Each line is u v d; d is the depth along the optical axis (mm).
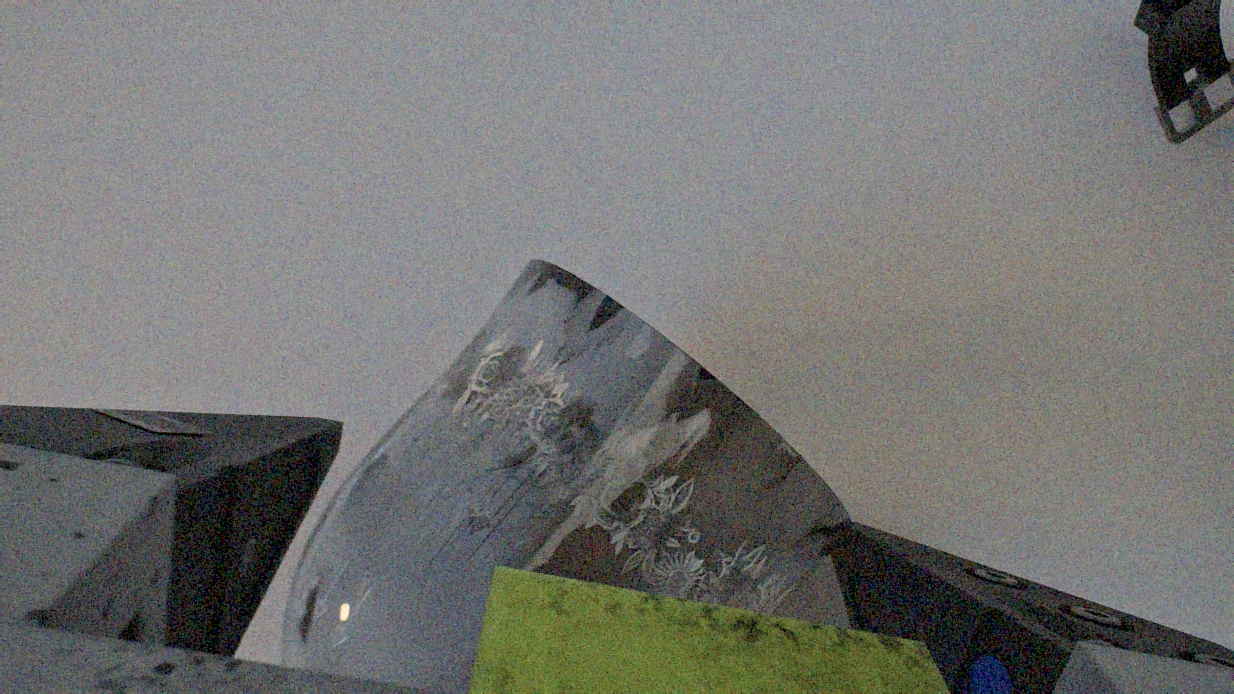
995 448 173
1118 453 170
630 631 50
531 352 124
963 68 203
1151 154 189
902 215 193
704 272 195
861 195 196
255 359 204
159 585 74
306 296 207
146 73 238
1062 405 174
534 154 212
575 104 215
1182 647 97
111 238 221
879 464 175
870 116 202
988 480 171
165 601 77
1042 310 181
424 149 217
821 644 54
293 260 211
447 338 198
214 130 228
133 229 221
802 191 198
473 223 207
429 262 206
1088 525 166
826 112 204
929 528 170
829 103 205
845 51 209
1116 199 187
